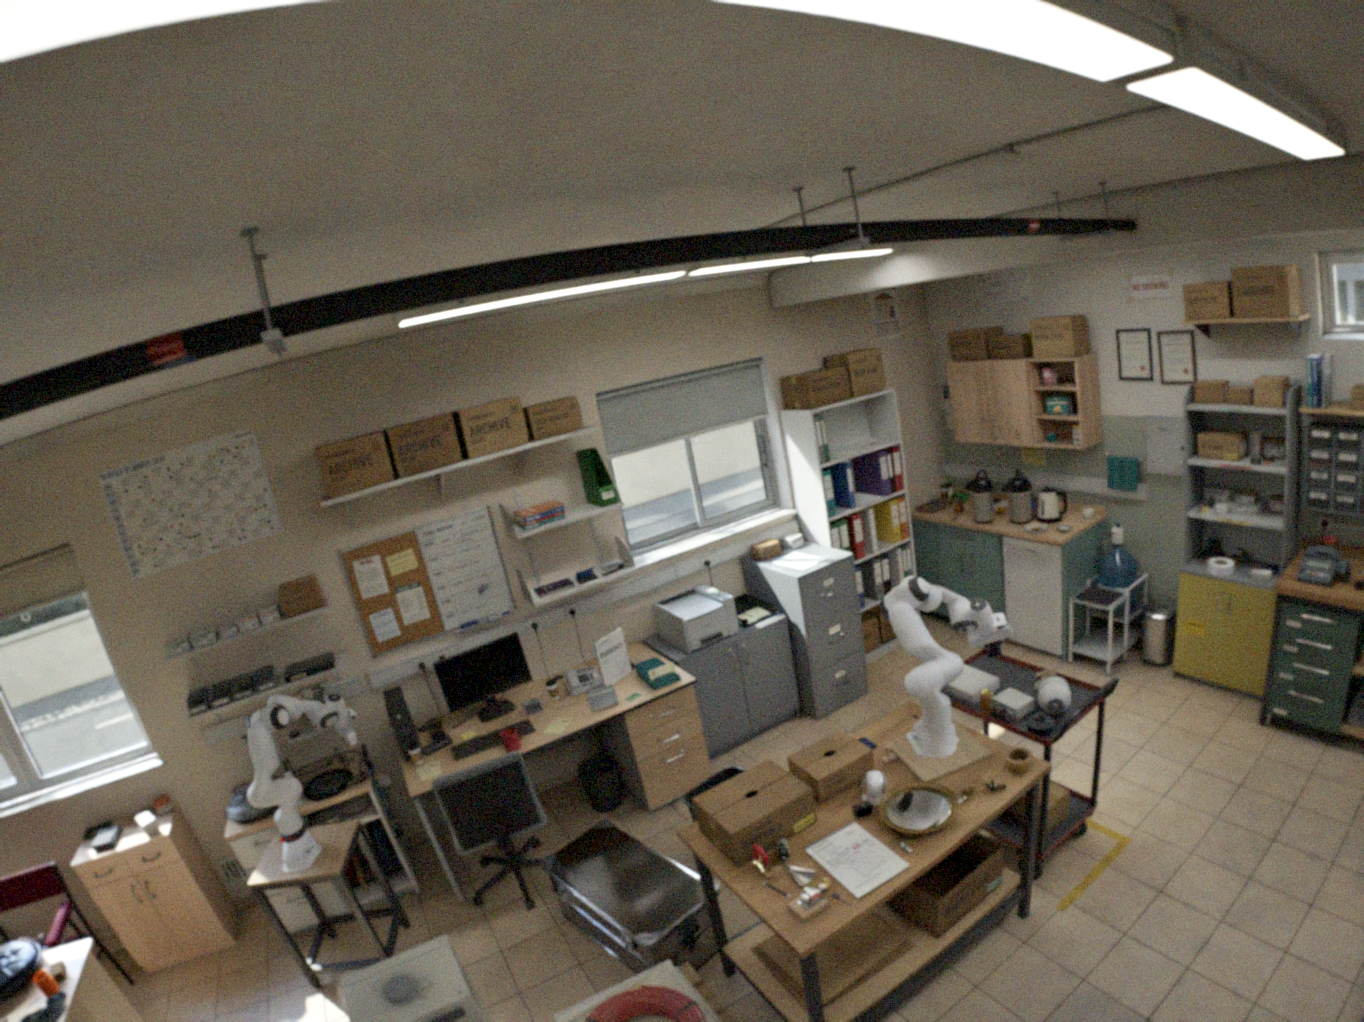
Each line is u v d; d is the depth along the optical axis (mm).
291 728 3367
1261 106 843
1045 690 2571
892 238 1795
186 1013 2506
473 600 3786
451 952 1898
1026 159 1615
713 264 2836
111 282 948
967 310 4875
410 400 3482
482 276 1197
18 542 2564
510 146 942
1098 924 2339
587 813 3870
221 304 1426
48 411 2033
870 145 1323
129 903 2684
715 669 4059
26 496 2565
